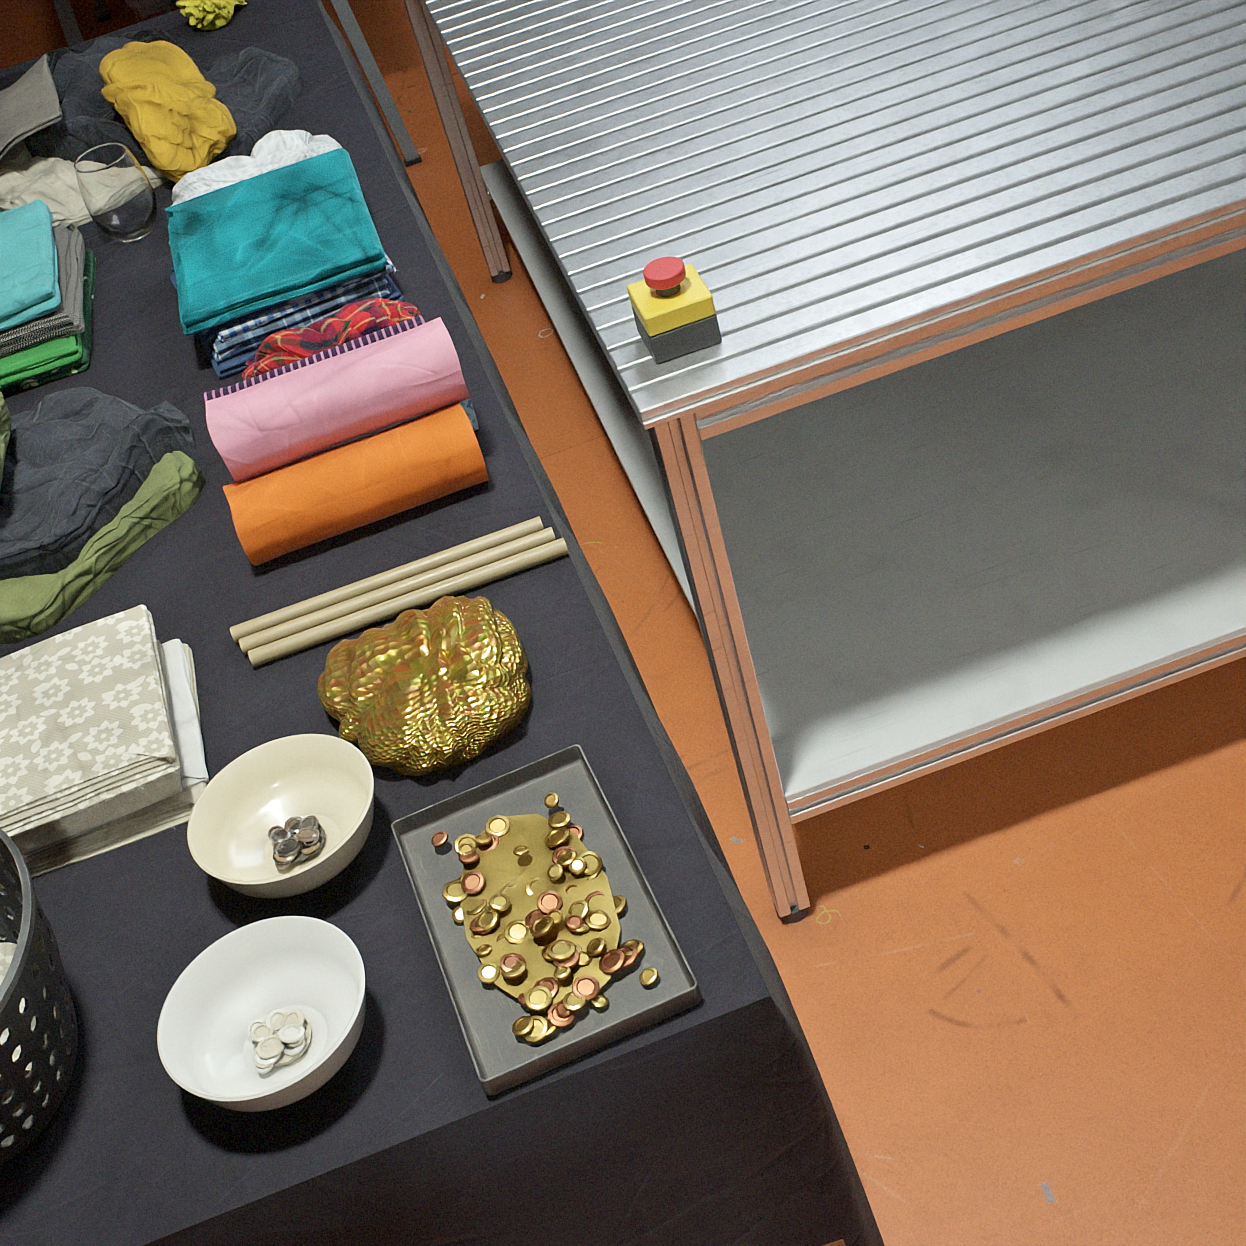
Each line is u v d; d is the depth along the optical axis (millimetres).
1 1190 1180
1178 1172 1800
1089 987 1983
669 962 1192
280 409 1573
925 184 1767
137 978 1293
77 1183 1171
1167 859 2087
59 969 1210
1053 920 2060
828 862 2197
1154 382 2383
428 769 1362
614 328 1699
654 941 1208
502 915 1244
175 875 1362
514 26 2290
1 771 1395
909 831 2205
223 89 2408
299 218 1957
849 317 1635
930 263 1669
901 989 2036
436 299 1924
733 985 1170
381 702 1395
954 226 1699
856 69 1985
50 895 1377
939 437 2400
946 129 1840
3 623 1614
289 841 1335
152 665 1455
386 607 1525
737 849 2245
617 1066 1152
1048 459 2314
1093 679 2011
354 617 1523
